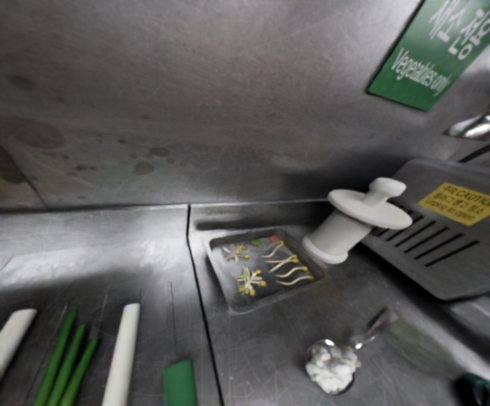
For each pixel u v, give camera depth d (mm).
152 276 259
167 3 137
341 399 176
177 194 278
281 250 353
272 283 280
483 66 282
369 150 348
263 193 343
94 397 151
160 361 178
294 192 372
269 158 283
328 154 319
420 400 186
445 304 306
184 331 204
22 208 217
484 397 188
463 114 357
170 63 163
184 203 297
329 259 342
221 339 204
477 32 232
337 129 283
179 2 139
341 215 304
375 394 184
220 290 257
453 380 207
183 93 183
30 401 143
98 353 175
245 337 210
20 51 132
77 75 150
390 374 202
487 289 246
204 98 193
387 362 212
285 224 438
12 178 190
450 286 273
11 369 157
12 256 249
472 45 244
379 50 213
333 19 177
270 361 193
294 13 165
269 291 267
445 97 306
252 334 214
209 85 185
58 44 135
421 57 233
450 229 269
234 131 231
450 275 272
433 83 271
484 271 242
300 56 192
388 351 223
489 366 228
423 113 318
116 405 140
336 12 174
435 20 205
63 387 146
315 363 184
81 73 150
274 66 191
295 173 329
